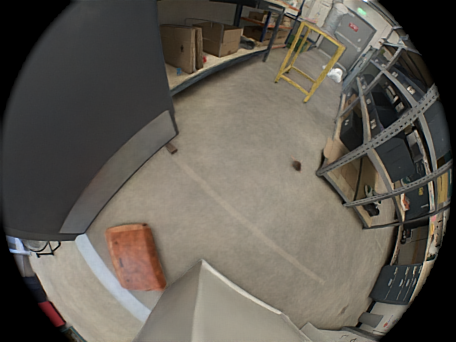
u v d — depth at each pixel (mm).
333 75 1645
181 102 1021
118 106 398
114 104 375
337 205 896
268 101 1137
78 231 515
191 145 907
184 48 670
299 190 896
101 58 199
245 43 1031
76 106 233
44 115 123
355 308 502
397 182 459
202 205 795
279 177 908
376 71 733
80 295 352
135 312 468
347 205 856
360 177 911
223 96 1087
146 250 580
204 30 772
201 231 747
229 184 854
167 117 696
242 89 1148
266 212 823
